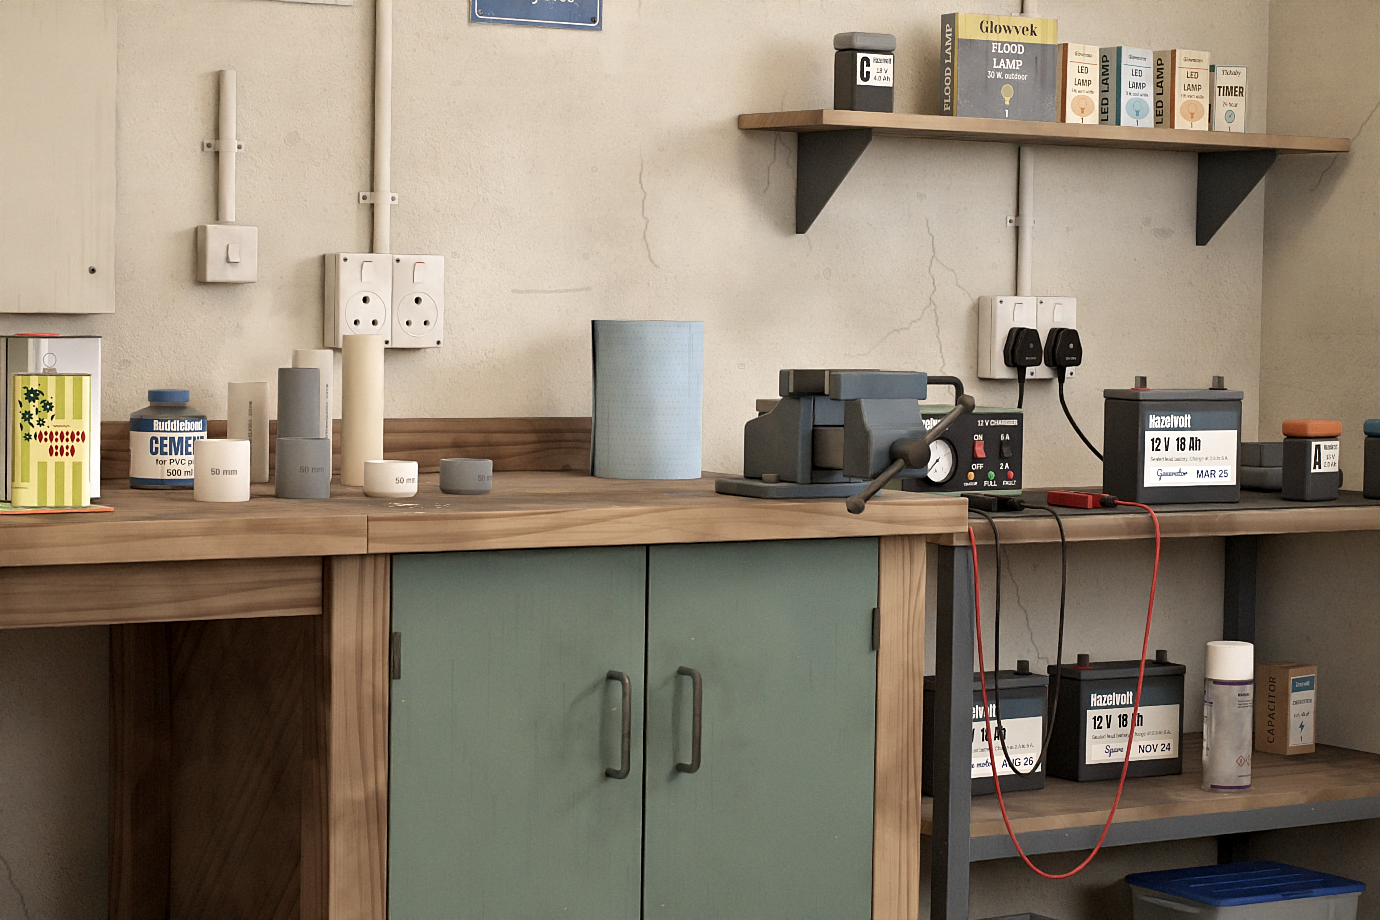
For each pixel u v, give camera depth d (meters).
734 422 4.367
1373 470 4.461
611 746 3.560
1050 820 4.051
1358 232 4.720
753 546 3.652
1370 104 4.696
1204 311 4.830
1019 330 4.556
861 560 3.738
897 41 4.485
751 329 4.374
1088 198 4.693
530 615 3.493
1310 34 4.797
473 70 4.113
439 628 3.431
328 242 4.012
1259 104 4.870
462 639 3.447
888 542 3.758
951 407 4.292
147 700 3.811
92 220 3.800
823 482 3.708
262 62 3.949
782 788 3.692
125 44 3.848
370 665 3.387
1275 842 4.886
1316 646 4.806
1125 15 4.713
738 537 3.591
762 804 3.678
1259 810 4.251
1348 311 4.740
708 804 3.636
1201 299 4.826
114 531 3.175
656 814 3.598
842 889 3.748
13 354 3.342
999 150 4.596
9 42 3.732
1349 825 4.754
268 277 3.969
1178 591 4.831
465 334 4.127
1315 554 4.805
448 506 3.469
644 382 4.025
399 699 3.408
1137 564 4.783
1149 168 4.755
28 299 3.761
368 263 3.990
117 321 3.861
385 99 4.021
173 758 3.827
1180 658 4.841
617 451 4.040
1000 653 4.646
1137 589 4.786
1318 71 4.784
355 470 3.800
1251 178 4.708
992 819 4.015
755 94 4.357
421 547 3.368
